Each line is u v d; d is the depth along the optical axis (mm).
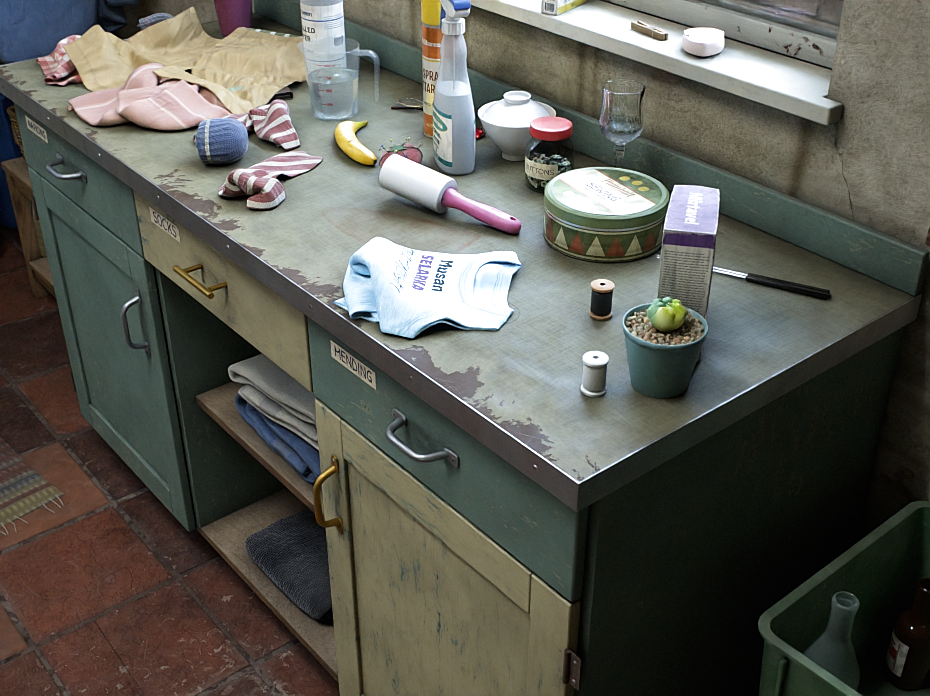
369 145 1852
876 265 1457
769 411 1333
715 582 1430
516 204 1662
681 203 1289
